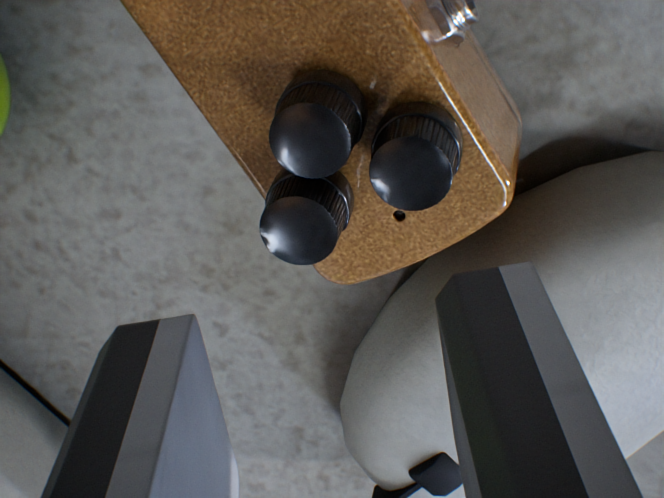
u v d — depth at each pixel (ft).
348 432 0.792
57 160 0.776
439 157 0.550
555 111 0.695
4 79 0.695
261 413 0.861
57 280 0.830
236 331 0.825
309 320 0.809
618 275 0.641
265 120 0.607
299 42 0.581
